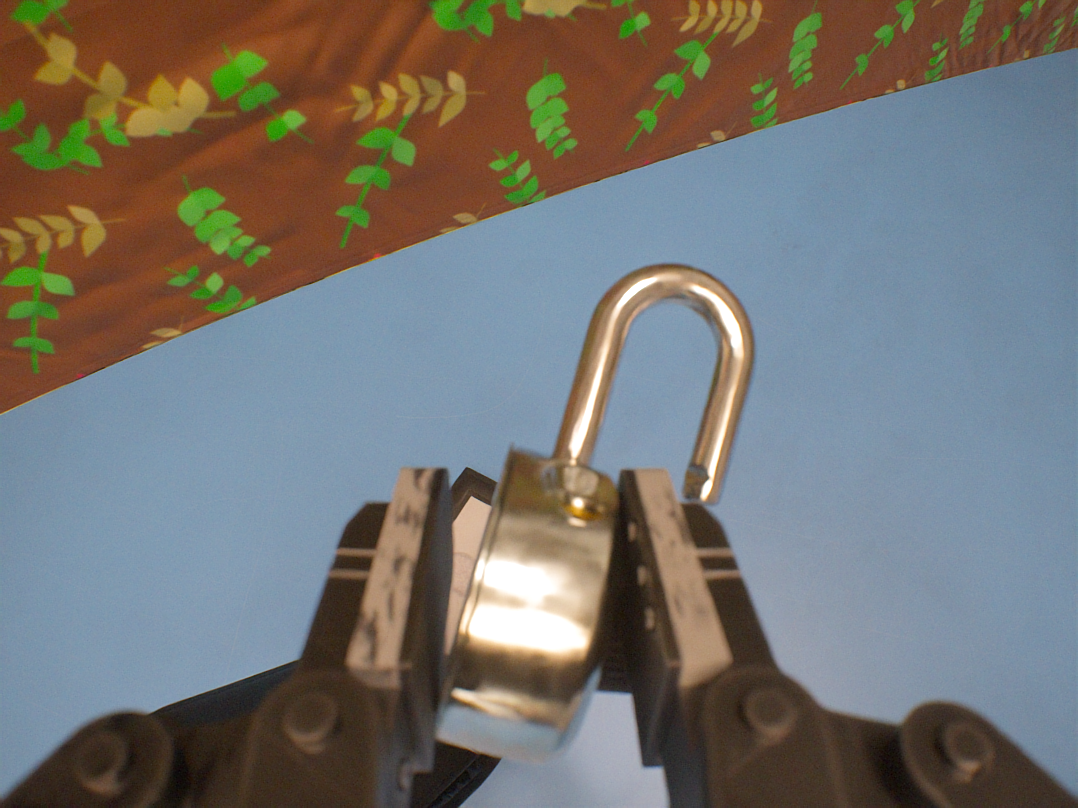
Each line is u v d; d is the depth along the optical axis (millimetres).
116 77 238
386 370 358
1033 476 316
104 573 297
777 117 464
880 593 288
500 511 81
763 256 398
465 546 299
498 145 372
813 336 366
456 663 74
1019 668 265
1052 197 434
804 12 383
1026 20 490
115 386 355
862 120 476
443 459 329
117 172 273
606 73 362
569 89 360
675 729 62
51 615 285
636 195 428
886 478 318
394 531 76
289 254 366
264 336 372
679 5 341
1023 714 254
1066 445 325
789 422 337
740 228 411
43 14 203
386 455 330
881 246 404
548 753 78
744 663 65
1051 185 442
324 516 313
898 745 51
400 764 59
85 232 288
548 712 74
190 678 272
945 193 432
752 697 54
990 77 521
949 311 375
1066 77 532
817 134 465
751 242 405
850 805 50
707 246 403
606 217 417
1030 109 497
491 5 294
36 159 246
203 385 355
